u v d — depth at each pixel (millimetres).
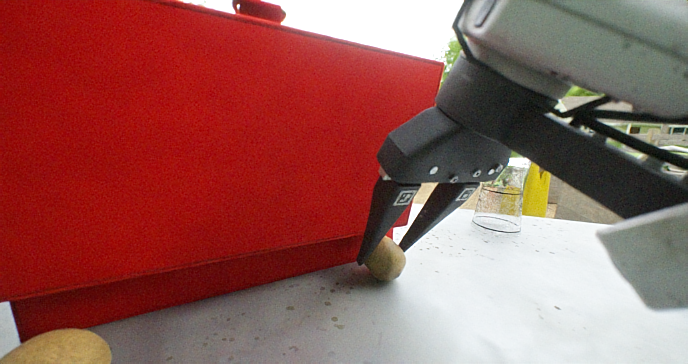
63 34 115
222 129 160
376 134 217
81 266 153
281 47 158
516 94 123
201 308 206
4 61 111
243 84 156
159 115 143
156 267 174
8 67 112
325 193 216
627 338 193
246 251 201
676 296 65
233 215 185
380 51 190
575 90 40400
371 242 214
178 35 134
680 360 175
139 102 137
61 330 135
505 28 71
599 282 267
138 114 138
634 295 247
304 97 177
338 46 174
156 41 131
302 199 207
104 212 148
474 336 189
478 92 131
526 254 324
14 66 112
